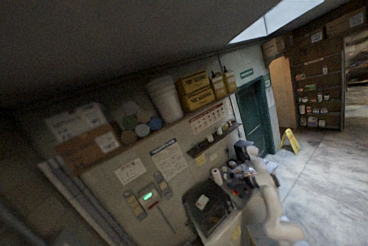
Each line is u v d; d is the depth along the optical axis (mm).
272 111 2393
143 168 1241
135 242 1261
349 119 2538
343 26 1682
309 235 1224
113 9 414
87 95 977
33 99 792
